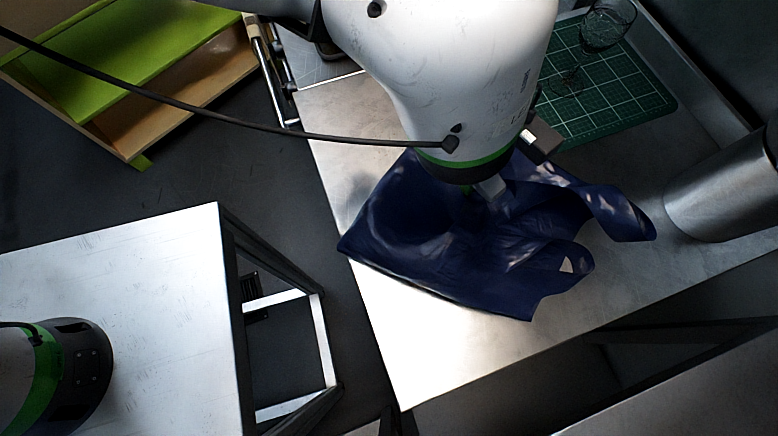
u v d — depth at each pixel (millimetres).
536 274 473
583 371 1092
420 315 480
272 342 1309
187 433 421
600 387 1075
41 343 375
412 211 499
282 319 1339
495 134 227
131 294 482
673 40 601
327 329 1326
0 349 336
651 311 883
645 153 576
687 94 600
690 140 585
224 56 1670
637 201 544
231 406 432
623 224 439
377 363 1283
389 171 505
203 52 1679
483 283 454
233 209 1507
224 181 1557
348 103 612
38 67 1325
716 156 467
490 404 1058
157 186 1547
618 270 504
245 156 1604
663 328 786
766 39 496
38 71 1318
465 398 1064
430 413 1049
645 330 842
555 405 1057
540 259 502
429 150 258
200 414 428
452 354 462
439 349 464
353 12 186
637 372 1016
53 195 1530
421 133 234
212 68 1643
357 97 617
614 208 440
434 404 1058
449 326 475
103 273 492
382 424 958
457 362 458
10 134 1646
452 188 521
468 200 505
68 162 1591
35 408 362
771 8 480
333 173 561
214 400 434
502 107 196
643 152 577
